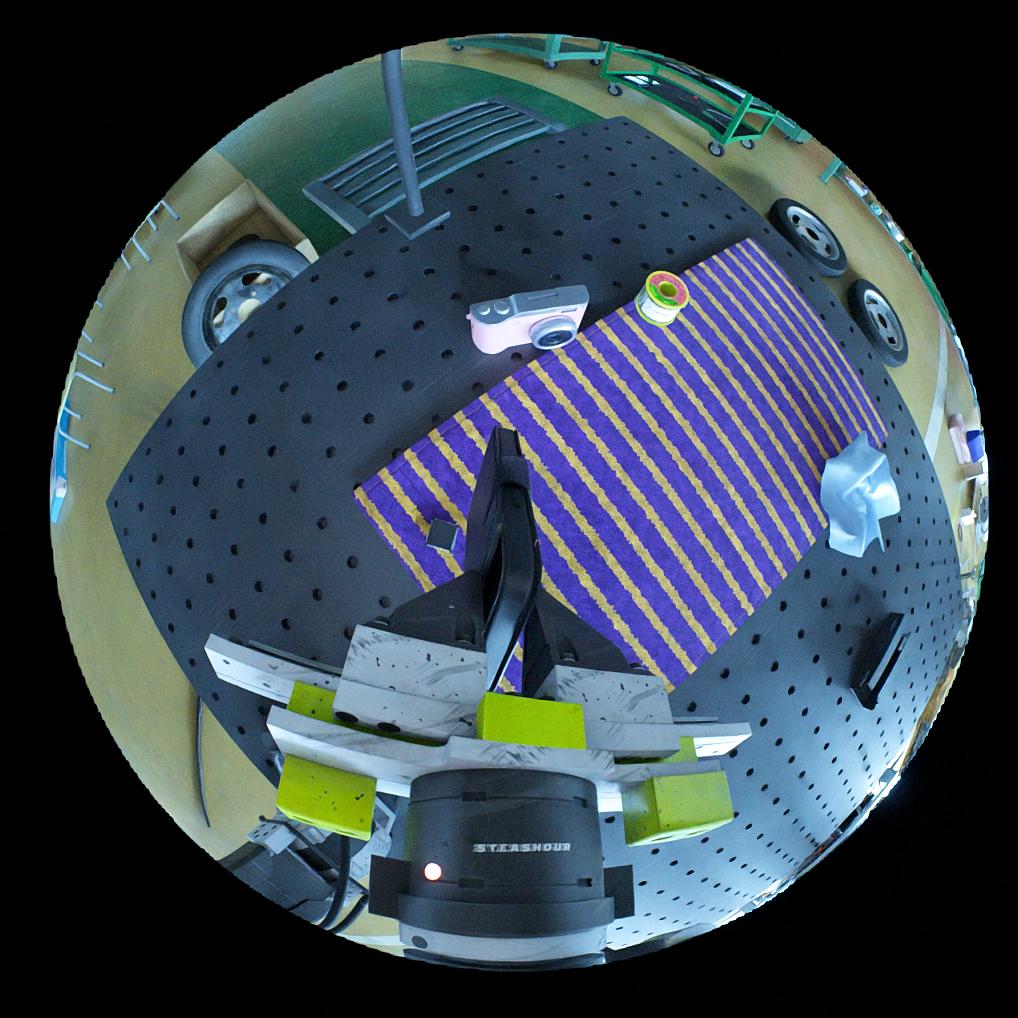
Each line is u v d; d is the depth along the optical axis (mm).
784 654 413
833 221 1474
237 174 1304
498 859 73
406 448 413
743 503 423
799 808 391
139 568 378
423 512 403
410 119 1366
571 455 417
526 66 1488
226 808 1023
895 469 450
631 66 1582
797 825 388
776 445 432
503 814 83
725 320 445
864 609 425
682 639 405
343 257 431
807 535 424
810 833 385
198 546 388
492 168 457
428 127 883
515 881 68
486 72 1456
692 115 1242
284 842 177
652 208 463
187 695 1075
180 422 400
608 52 1017
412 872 75
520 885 67
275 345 416
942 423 1391
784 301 456
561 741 101
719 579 413
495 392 419
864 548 409
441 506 405
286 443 406
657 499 417
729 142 1289
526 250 450
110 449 1138
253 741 369
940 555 446
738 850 382
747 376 439
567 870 73
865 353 466
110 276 1210
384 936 969
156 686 1063
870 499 409
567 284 441
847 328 468
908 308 1464
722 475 424
